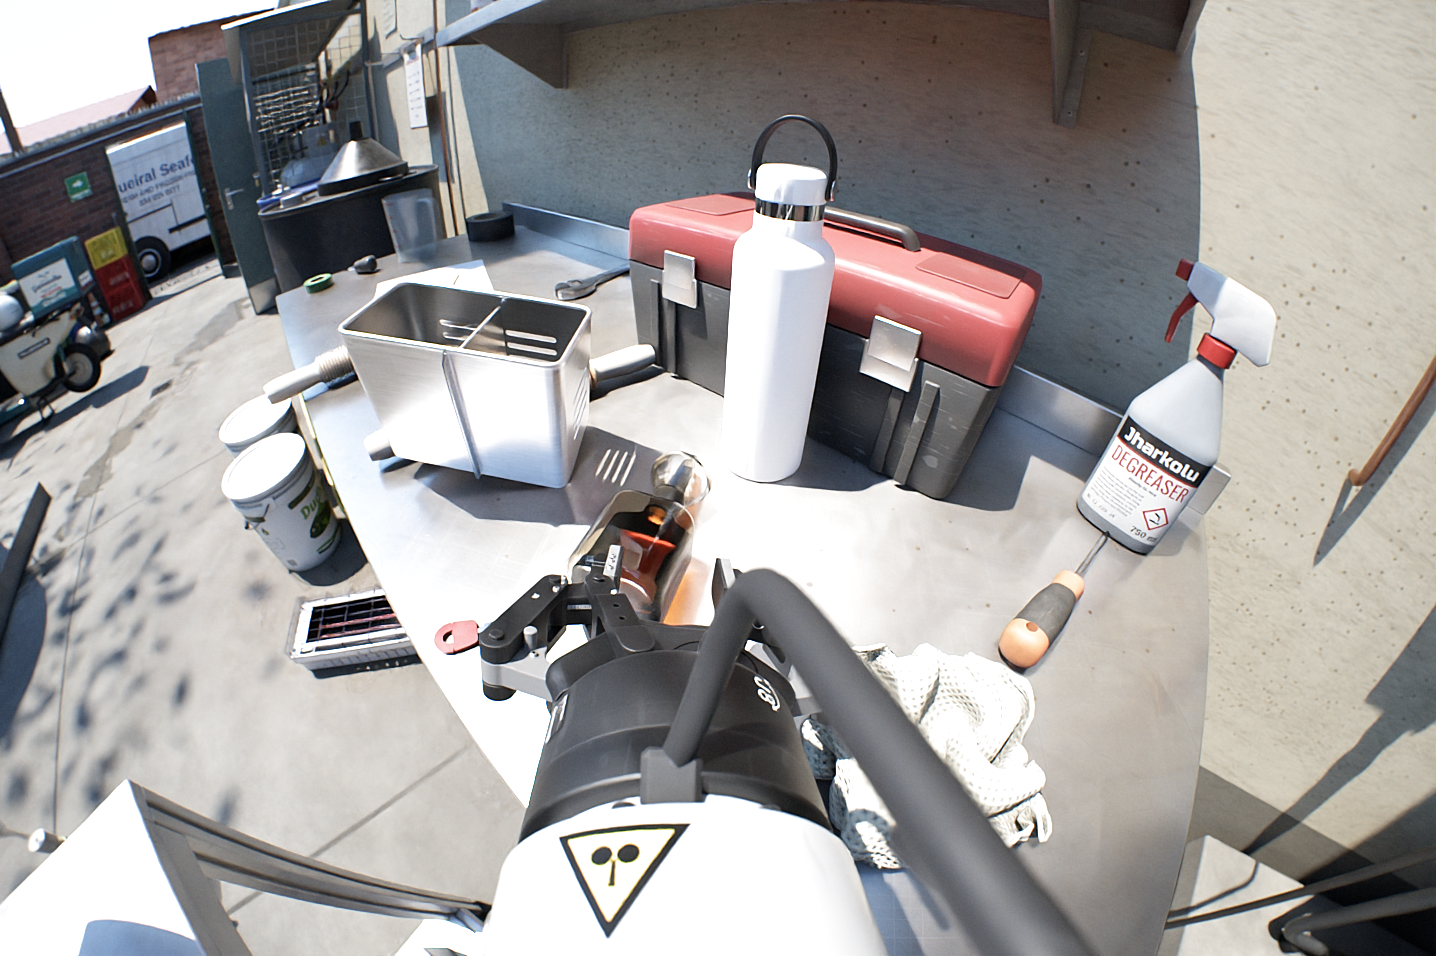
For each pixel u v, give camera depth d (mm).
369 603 1102
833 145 281
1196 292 274
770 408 375
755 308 331
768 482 425
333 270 1021
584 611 199
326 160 1653
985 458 471
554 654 284
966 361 337
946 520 399
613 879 58
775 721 111
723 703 107
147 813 151
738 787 85
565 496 395
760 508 399
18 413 1343
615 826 68
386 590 303
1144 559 365
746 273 322
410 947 488
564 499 392
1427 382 196
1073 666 286
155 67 3448
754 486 420
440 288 350
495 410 326
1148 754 226
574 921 51
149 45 3161
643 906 53
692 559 354
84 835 109
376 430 445
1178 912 443
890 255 391
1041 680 279
